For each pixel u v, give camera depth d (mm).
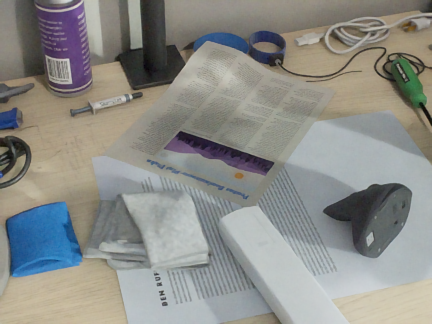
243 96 1107
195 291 829
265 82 1134
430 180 972
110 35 1167
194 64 1139
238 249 845
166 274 847
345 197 946
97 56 1182
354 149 1018
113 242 855
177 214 875
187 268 851
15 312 805
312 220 915
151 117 1066
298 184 963
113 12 1145
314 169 986
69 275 845
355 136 1039
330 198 944
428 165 995
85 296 823
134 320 798
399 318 805
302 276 812
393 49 1211
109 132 1040
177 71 1141
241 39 1186
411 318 805
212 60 1137
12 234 881
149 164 988
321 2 1259
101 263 859
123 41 1181
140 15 1099
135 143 1021
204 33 1221
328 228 905
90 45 1167
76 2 1018
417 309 815
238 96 1107
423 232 901
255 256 832
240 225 867
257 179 969
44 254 845
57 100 1095
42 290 828
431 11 1349
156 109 1080
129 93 1091
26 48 1135
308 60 1183
